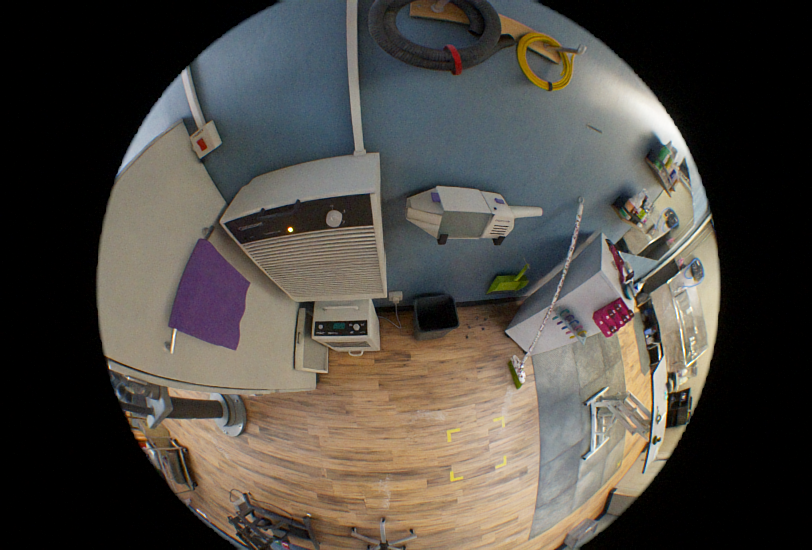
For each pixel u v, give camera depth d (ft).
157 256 0.514
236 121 0.677
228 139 0.778
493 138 1.225
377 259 1.676
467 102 0.944
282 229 1.170
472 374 4.243
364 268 1.786
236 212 0.941
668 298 2.948
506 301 5.140
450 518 2.206
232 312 1.390
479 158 1.434
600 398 3.398
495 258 3.043
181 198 0.676
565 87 0.548
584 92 0.487
